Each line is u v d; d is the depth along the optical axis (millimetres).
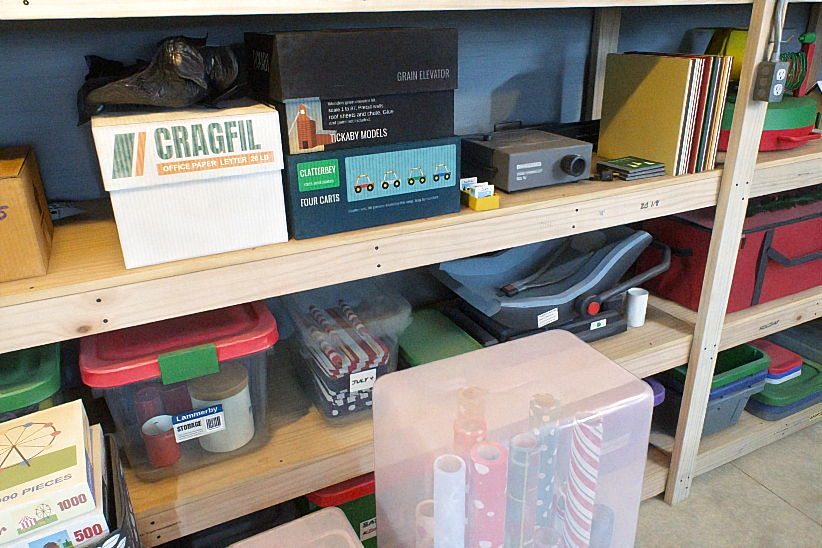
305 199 1280
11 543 863
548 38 2101
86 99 1112
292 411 1663
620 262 1841
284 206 1272
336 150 1276
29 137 1537
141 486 1410
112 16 1004
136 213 1149
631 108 1828
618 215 1670
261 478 1448
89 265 1200
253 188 1230
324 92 1225
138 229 1160
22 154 1243
